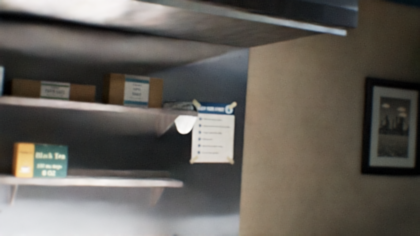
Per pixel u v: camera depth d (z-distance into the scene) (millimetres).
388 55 3441
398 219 3465
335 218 3260
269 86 3077
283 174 3111
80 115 2631
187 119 2694
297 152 3151
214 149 2924
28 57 2533
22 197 2517
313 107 3200
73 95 2389
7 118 2493
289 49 3134
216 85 2934
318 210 3209
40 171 2428
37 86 2331
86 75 2644
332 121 3256
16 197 2506
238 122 2988
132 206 2735
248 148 3017
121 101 2516
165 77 2813
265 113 3064
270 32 2545
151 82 2585
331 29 2294
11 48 2502
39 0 2172
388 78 3439
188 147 2864
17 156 2392
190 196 2866
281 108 3109
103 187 2674
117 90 2508
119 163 2709
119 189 2708
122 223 2713
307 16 2206
